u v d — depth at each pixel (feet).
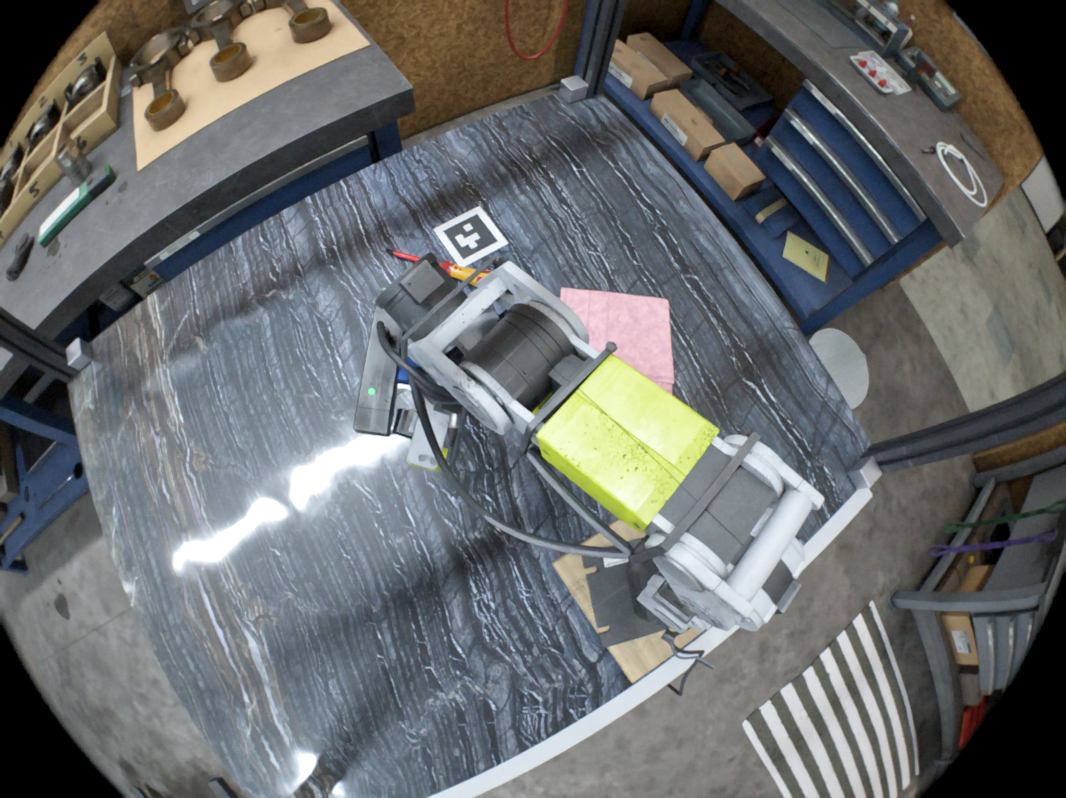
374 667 1.789
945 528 4.540
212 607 1.782
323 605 1.845
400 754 1.679
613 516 2.046
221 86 2.303
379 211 2.382
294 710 1.690
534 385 0.920
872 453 2.101
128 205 2.040
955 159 2.798
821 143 3.378
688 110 5.114
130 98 2.306
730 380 2.262
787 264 4.929
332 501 1.974
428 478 2.035
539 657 1.856
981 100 2.653
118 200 2.048
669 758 3.986
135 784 2.997
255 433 2.024
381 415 1.283
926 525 4.863
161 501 1.887
